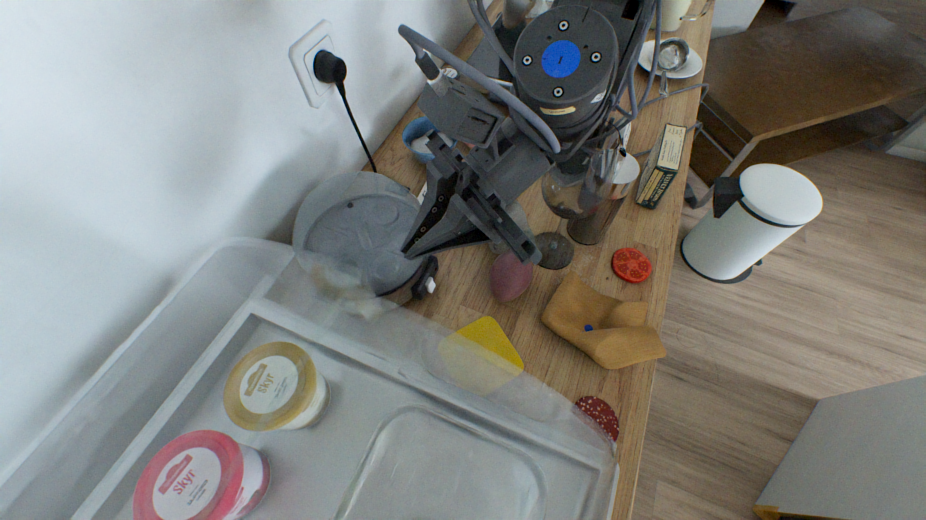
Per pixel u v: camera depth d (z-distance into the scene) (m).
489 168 0.294
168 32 0.323
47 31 0.256
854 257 1.624
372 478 0.344
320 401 0.356
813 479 1.042
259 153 0.455
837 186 1.835
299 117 0.496
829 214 1.746
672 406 1.310
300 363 0.330
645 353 0.454
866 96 1.494
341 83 0.503
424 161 0.637
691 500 1.167
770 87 1.525
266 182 0.481
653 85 0.796
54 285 0.308
